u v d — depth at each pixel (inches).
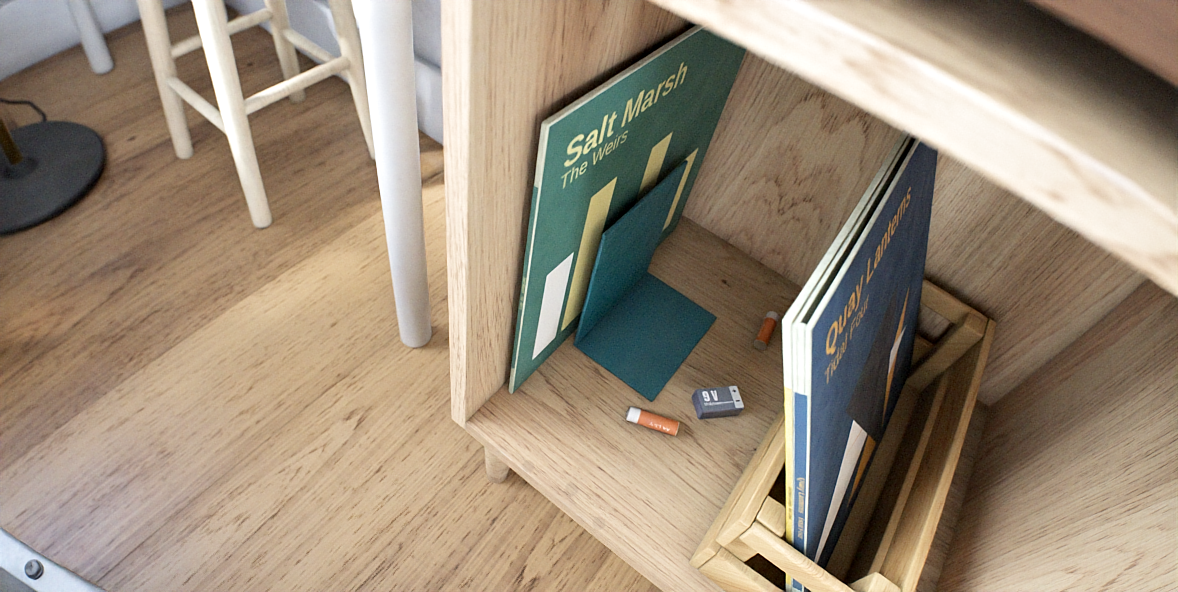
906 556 16.44
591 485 20.75
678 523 20.37
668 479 21.34
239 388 27.56
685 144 22.70
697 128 22.82
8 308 27.66
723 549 18.05
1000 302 22.77
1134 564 11.80
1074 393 19.35
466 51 10.40
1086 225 5.80
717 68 20.65
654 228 23.96
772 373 25.03
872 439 21.02
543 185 14.54
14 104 37.12
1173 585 10.08
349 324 30.81
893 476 21.82
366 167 38.37
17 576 13.29
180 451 25.16
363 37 17.67
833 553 20.06
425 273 26.74
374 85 18.76
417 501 25.75
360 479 25.92
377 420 27.79
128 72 40.97
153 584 21.59
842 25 6.30
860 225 13.98
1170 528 11.31
